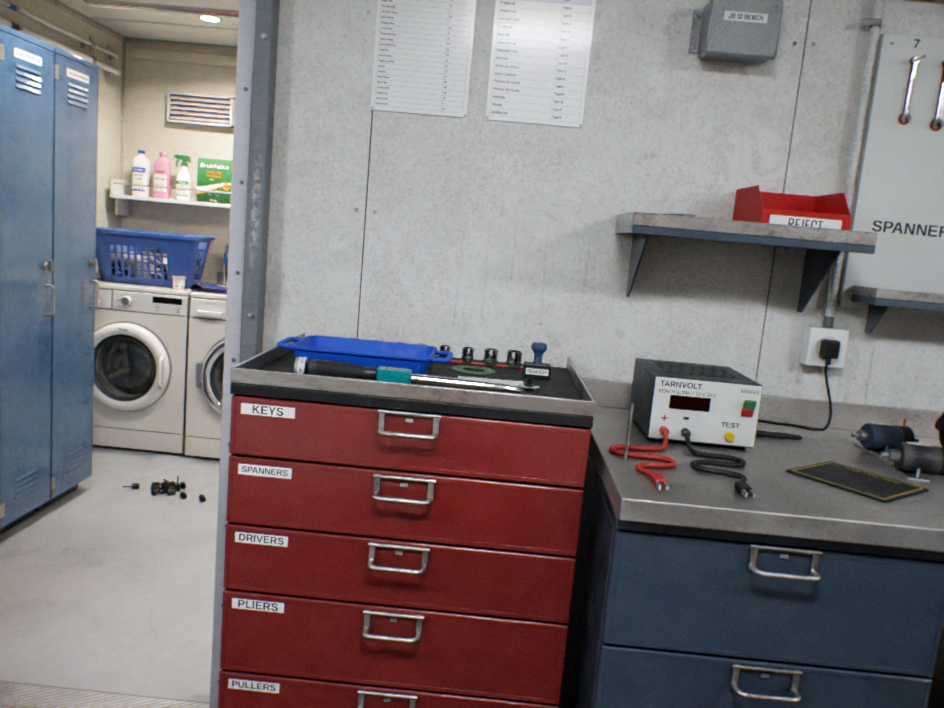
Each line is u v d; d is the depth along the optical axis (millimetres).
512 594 1376
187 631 2453
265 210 1770
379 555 1376
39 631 2378
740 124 1734
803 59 1710
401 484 1352
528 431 1332
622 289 1798
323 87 1759
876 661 1216
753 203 1612
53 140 3043
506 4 1714
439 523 1363
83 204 3296
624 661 1233
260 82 1718
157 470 3924
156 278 4167
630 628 1225
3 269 2801
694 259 1781
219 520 1912
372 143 1772
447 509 1358
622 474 1293
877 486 1341
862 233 1534
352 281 1820
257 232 1766
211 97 4441
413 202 1788
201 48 4443
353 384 1331
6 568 2759
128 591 2673
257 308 1792
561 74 1731
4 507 2937
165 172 4419
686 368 1631
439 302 1819
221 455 1888
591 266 1793
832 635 1213
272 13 1697
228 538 1382
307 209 1800
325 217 1801
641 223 1548
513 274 1803
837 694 1227
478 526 1360
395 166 1778
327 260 1815
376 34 1734
